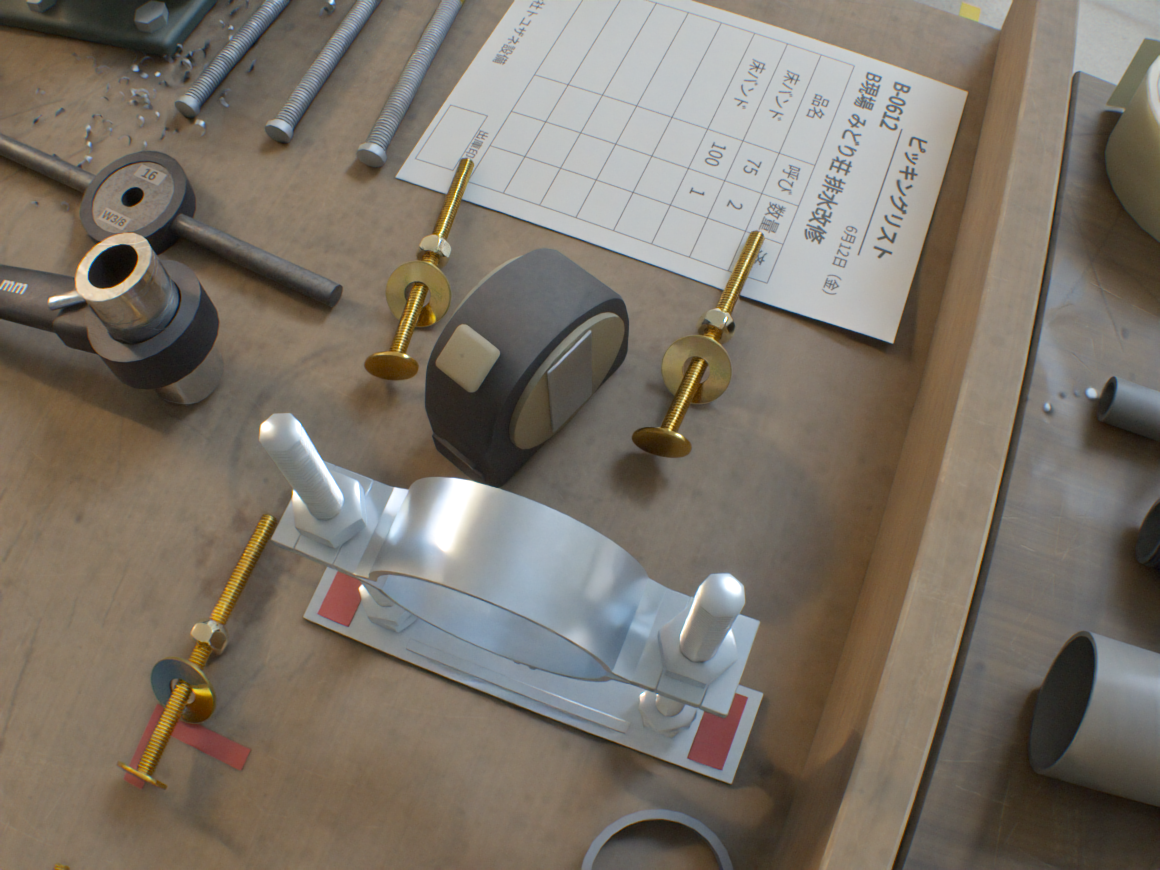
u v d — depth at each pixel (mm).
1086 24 1625
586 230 415
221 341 396
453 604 283
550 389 332
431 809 325
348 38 453
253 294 405
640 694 339
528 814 325
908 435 371
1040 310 391
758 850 319
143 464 375
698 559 360
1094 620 339
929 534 280
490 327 323
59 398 387
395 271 391
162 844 318
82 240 418
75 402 386
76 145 440
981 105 446
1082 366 380
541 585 229
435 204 422
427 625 349
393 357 370
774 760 332
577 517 367
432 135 436
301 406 385
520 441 344
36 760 328
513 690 338
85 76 459
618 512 367
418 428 381
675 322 399
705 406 384
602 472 374
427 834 322
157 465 375
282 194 425
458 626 283
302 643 348
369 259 411
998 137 378
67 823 319
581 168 428
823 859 246
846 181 426
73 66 462
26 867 312
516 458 361
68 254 415
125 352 343
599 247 413
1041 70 352
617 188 424
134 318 334
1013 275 314
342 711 338
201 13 466
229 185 428
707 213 419
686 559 360
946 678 263
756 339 396
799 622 351
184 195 409
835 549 361
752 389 387
